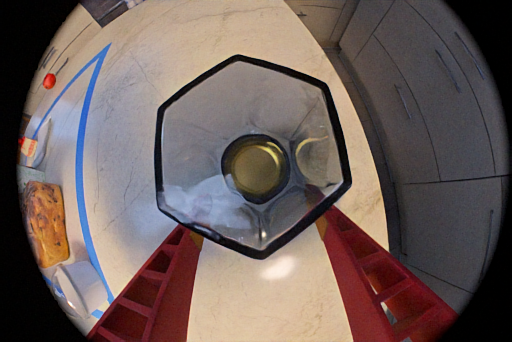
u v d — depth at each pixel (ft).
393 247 2.567
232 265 0.425
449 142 1.131
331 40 2.767
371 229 0.442
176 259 0.164
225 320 0.389
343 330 0.375
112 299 0.364
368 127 2.938
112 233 0.423
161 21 0.590
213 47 0.536
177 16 0.591
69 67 0.600
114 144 0.475
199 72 0.516
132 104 0.499
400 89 1.768
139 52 0.548
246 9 0.586
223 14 0.579
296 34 0.553
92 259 0.392
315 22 2.220
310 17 2.087
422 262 1.645
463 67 0.553
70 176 0.449
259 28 0.556
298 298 0.408
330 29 2.413
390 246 2.573
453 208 1.123
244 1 0.603
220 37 0.546
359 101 3.024
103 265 0.395
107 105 0.503
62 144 0.475
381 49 1.756
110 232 0.423
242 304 0.403
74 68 0.584
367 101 2.923
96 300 0.274
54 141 0.479
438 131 1.288
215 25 0.562
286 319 0.393
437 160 1.401
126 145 0.474
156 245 0.427
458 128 0.933
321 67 0.524
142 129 0.483
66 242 0.369
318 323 0.387
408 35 1.110
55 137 0.483
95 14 0.601
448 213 1.214
